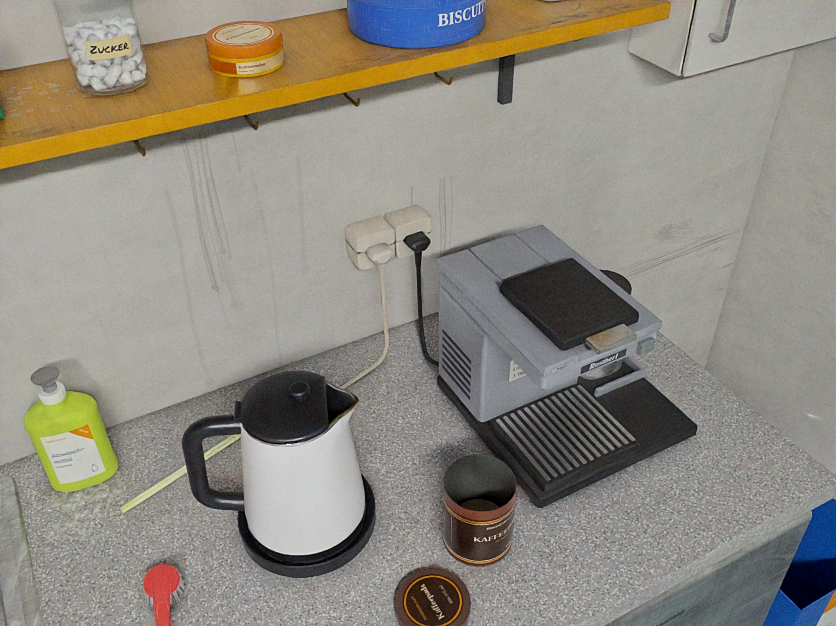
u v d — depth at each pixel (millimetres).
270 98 843
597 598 988
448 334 1169
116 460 1150
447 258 1123
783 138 1593
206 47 933
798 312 1694
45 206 996
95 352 1143
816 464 1149
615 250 1583
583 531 1064
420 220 1241
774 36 1267
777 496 1106
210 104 815
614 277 1199
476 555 1009
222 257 1158
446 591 983
